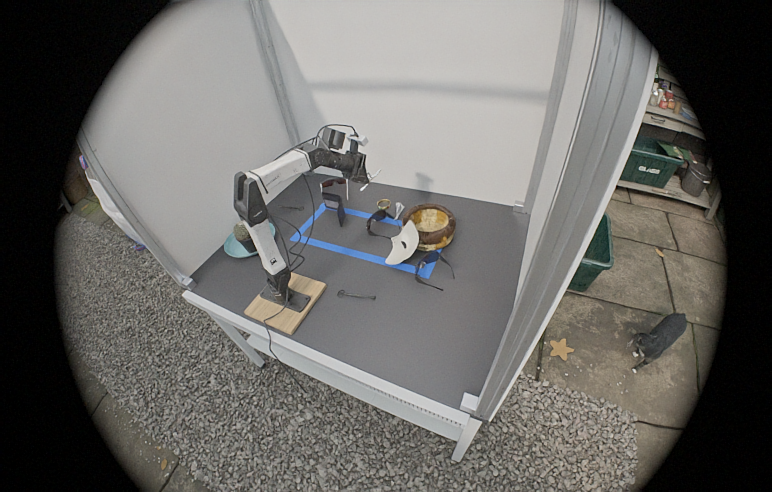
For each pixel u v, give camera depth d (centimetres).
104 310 218.9
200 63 102.0
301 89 137.5
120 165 86.8
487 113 111.0
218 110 115.5
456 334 92.4
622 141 21.2
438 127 123.5
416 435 142.7
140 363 182.7
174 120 100.0
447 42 99.1
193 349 187.0
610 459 122.0
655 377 144.4
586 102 20.7
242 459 139.4
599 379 149.7
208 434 149.2
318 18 110.2
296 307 102.4
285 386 166.7
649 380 144.1
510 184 127.3
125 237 291.2
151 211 101.1
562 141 66.0
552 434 134.8
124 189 90.2
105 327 206.3
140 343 193.7
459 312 97.8
